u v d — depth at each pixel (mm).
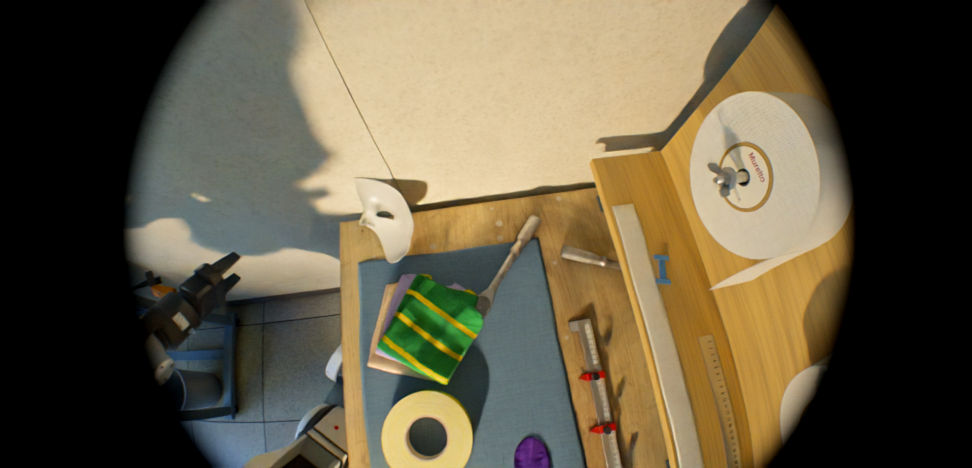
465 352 609
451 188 692
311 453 632
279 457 550
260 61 328
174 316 472
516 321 644
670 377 443
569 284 673
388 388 595
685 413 425
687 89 491
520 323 643
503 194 760
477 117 490
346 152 517
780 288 361
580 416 583
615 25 364
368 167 568
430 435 567
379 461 548
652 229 527
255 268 977
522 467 548
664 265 502
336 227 787
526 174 685
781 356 361
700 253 513
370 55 355
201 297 523
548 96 470
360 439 562
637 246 514
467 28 344
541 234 712
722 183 309
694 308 480
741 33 384
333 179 585
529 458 553
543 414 583
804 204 247
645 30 374
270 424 1235
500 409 586
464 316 612
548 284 671
